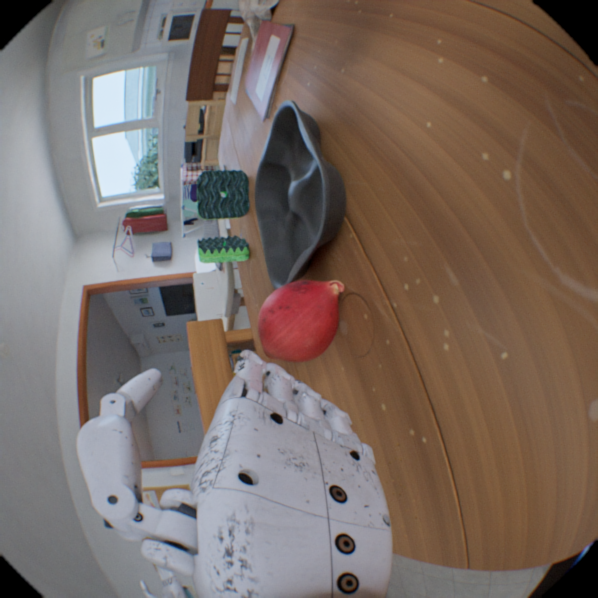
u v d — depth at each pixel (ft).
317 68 0.729
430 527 0.459
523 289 0.305
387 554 0.187
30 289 5.199
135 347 17.639
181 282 9.586
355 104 0.603
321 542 0.178
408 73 0.402
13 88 1.505
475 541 0.311
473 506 0.355
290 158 0.987
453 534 0.381
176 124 7.036
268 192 1.210
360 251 0.711
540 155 0.220
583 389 0.190
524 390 0.301
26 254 4.916
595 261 0.173
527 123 0.217
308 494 0.231
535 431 0.266
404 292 0.573
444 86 0.337
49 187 5.892
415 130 0.448
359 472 0.312
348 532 0.202
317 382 1.060
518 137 0.246
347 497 0.252
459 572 2.077
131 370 16.945
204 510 0.179
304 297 0.752
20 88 1.853
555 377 0.246
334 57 0.621
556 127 0.168
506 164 0.287
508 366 0.336
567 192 0.196
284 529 0.177
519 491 0.260
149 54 4.453
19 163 3.592
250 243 1.862
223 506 0.180
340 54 0.589
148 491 5.578
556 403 0.237
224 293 3.195
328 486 0.257
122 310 14.683
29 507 2.129
